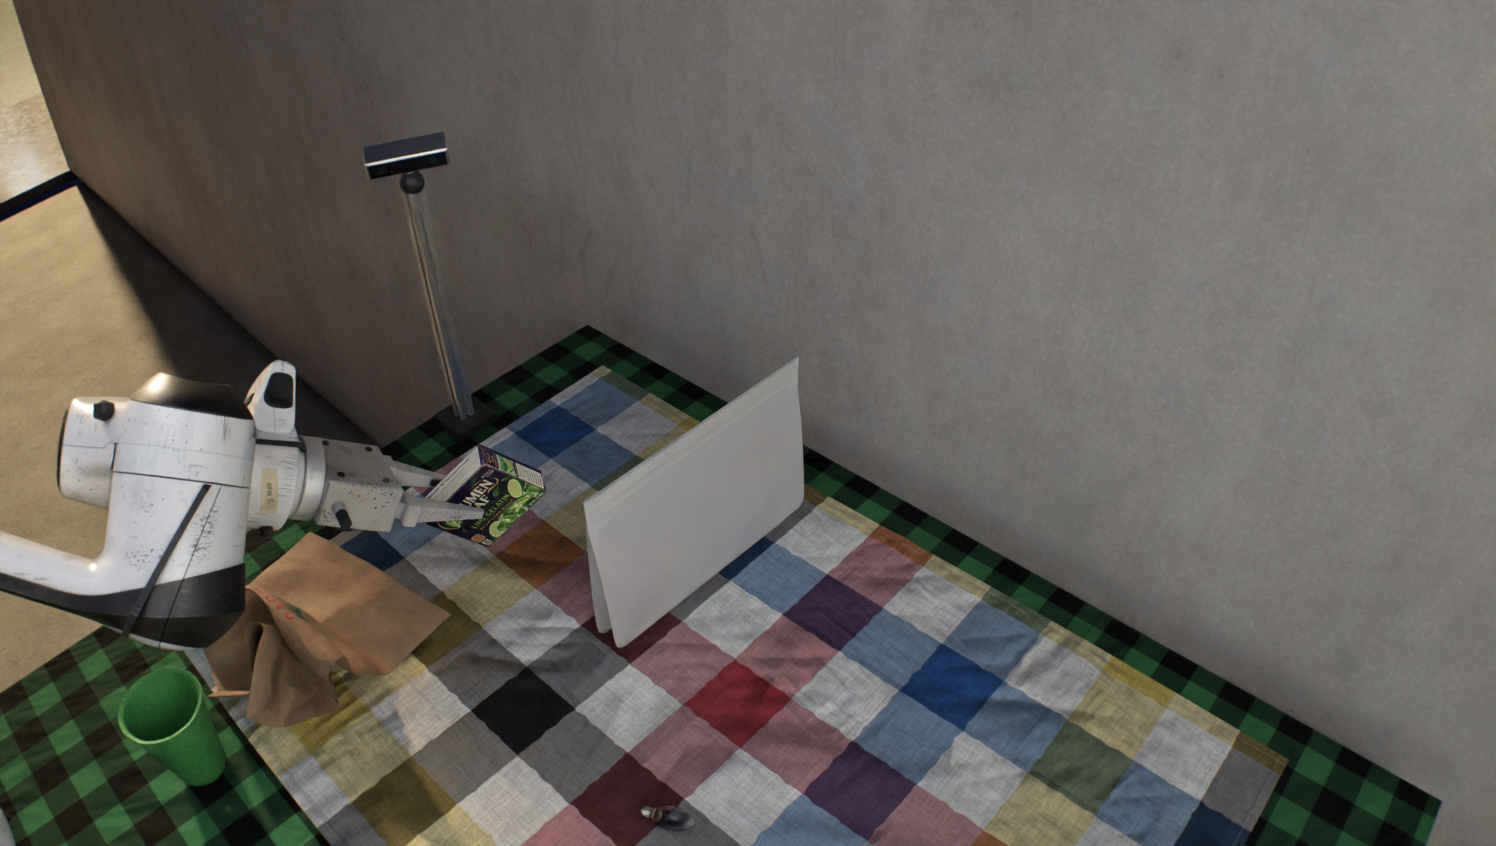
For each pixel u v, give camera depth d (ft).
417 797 2.853
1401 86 2.006
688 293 4.311
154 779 2.864
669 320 4.505
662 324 4.558
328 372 8.384
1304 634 2.935
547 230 4.834
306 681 3.170
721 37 3.436
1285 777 2.771
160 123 8.700
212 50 6.864
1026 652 3.209
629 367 4.448
